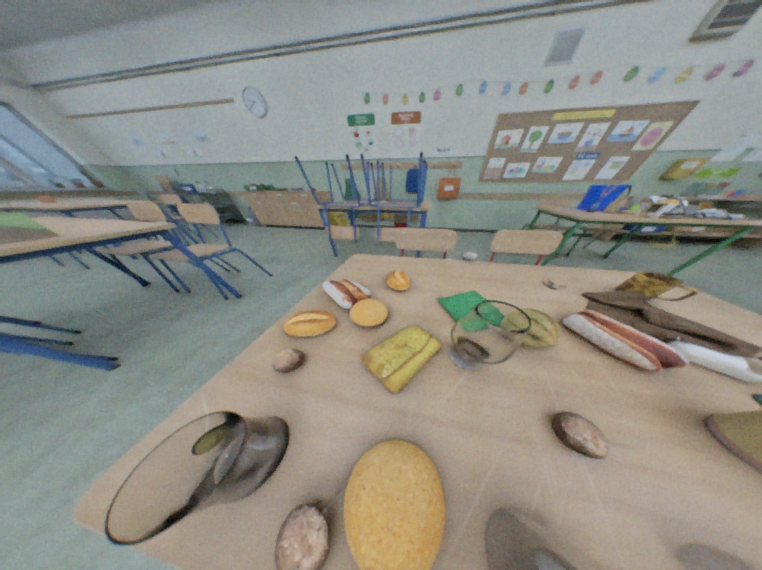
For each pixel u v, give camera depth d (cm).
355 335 35.6
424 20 163.6
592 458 19.6
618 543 14.9
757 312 117.9
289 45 193.0
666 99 174.1
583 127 197.6
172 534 15.4
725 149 190.9
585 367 29.3
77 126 307.1
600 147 207.0
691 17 142.5
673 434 21.4
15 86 260.9
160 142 301.1
